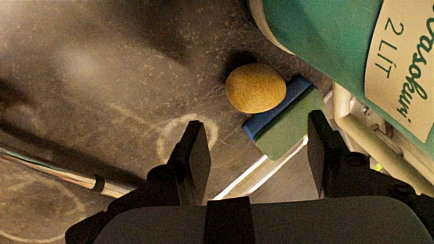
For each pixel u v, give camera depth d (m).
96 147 0.211
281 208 0.068
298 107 0.254
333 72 0.141
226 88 0.220
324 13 0.118
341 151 0.107
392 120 0.115
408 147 0.510
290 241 0.056
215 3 0.181
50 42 0.143
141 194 0.102
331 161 0.100
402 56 0.085
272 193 0.706
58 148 0.193
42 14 0.130
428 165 0.463
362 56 0.107
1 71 0.135
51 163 0.177
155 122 0.225
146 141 0.233
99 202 0.254
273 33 0.182
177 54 0.194
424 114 0.085
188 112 0.235
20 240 0.233
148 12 0.164
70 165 0.209
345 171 0.087
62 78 0.162
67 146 0.196
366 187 0.077
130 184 0.242
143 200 0.098
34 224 0.229
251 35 0.213
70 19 0.142
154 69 0.193
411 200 0.073
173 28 0.179
